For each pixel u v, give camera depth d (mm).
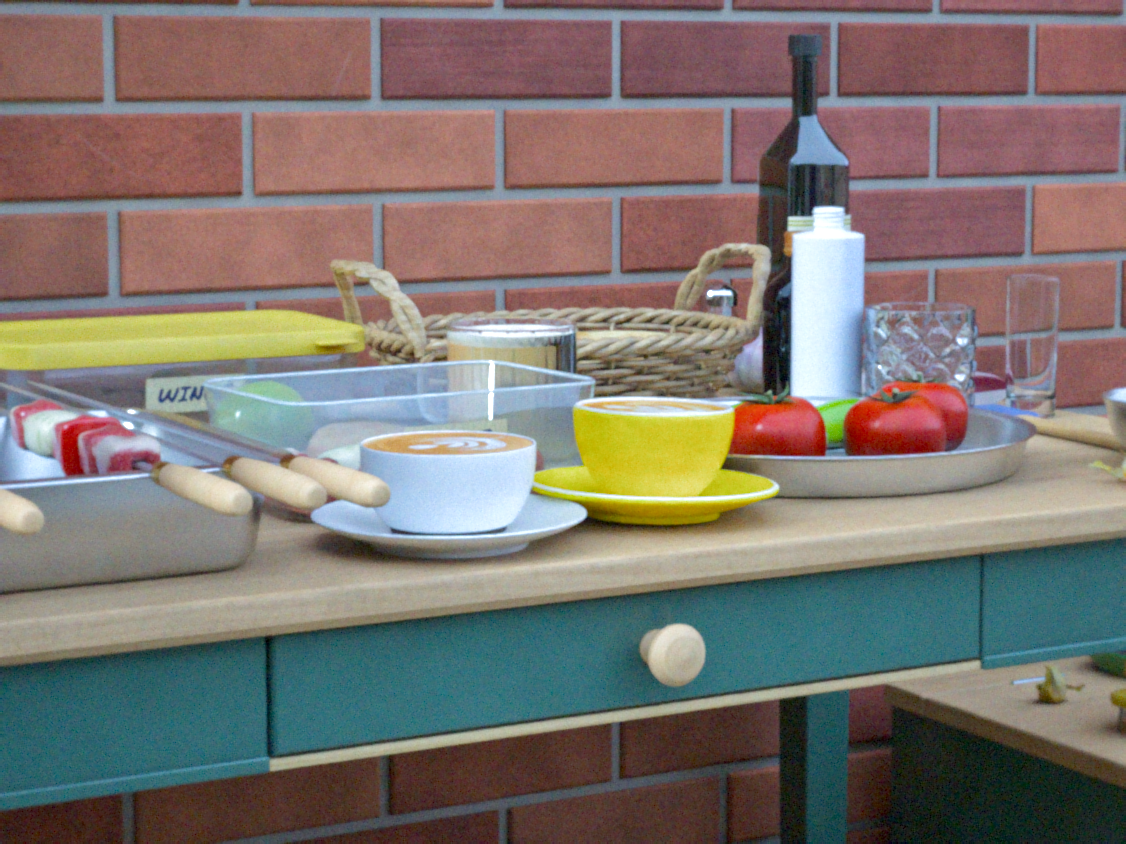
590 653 1402
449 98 2110
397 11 2078
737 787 2324
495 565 1361
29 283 1951
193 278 2014
